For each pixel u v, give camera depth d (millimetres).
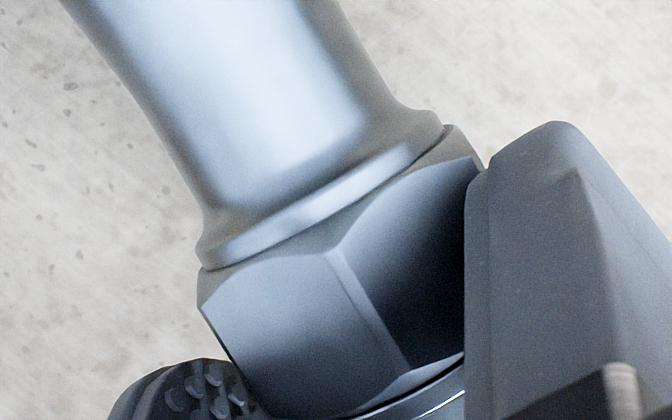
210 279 112
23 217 257
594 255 78
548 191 90
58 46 245
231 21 106
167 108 110
